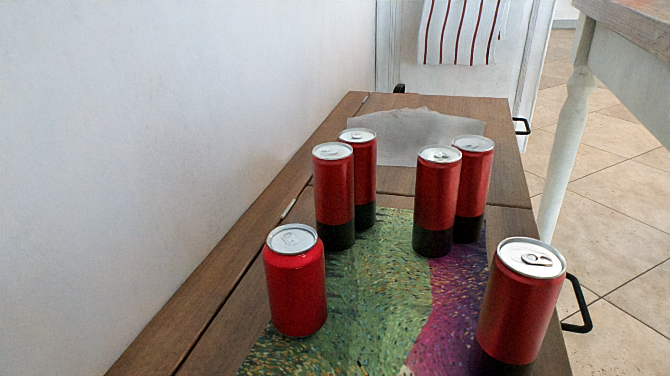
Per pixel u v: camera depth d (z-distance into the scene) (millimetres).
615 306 1147
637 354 1013
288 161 920
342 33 1228
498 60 1616
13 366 364
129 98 456
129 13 445
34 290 374
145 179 492
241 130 701
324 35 1071
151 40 479
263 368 457
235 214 711
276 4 782
